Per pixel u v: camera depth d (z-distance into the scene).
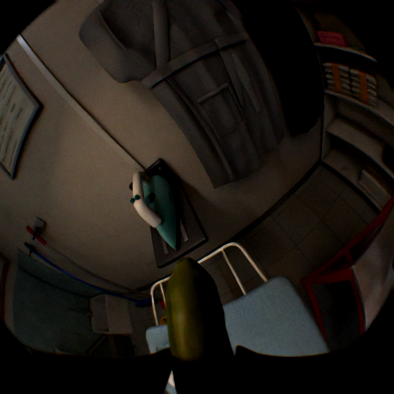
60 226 0.526
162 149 0.503
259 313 0.162
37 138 0.291
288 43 0.253
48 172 0.378
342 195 0.693
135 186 0.375
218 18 0.192
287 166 0.798
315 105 0.476
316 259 0.629
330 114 0.604
